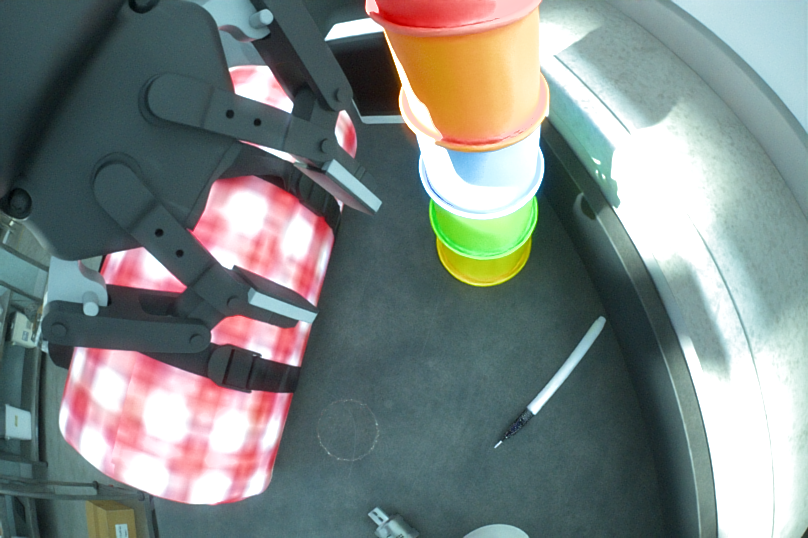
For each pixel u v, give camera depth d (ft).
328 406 1.060
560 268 0.954
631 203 0.548
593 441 0.658
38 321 4.589
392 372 1.037
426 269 1.160
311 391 1.110
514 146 0.519
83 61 0.200
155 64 0.252
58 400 6.060
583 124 0.641
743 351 0.256
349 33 1.182
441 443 0.861
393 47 0.455
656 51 0.580
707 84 0.470
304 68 0.347
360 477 0.895
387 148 1.488
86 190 0.246
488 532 0.614
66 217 0.239
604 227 0.717
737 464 0.177
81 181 0.241
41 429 5.897
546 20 0.791
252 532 0.893
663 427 0.488
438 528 0.716
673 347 0.498
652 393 0.557
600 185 0.768
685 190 0.436
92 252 0.265
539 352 0.869
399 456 0.888
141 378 0.628
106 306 0.300
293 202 0.911
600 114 0.595
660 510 0.412
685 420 0.398
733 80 0.371
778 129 0.266
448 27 0.342
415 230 1.248
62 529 4.094
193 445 0.618
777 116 0.259
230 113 0.302
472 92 0.430
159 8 0.235
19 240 13.099
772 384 0.182
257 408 0.751
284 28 0.313
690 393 0.421
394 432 0.935
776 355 0.198
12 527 3.567
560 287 0.928
